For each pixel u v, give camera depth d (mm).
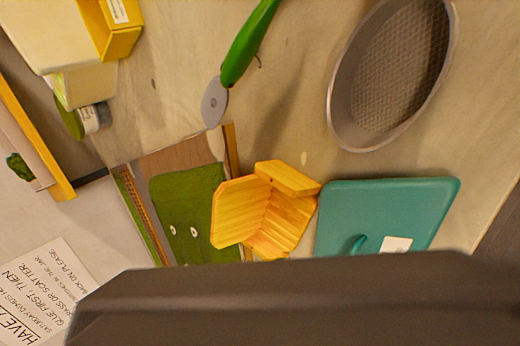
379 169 198
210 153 286
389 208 191
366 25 142
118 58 293
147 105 337
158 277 57
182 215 366
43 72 278
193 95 276
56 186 434
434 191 166
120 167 464
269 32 192
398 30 147
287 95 210
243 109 245
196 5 216
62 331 657
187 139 297
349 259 51
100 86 338
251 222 305
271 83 213
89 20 265
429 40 141
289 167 247
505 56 128
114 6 241
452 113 153
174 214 380
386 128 179
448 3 116
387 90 167
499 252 685
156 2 239
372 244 218
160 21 248
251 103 236
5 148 436
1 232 491
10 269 524
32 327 601
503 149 148
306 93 200
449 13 118
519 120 138
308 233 285
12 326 571
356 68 169
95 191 573
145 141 392
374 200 195
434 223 177
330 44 172
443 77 142
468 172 164
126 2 246
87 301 51
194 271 58
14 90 425
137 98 342
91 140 528
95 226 605
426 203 173
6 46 400
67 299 630
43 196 512
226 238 306
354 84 176
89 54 296
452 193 161
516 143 143
